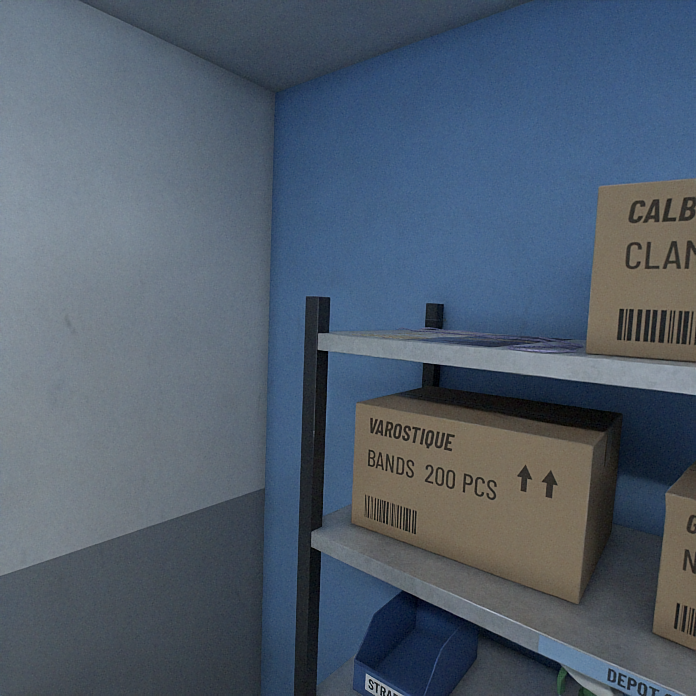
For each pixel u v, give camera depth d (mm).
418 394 949
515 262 1025
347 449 1345
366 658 944
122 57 1113
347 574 1366
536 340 809
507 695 917
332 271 1351
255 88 1409
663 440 868
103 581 1188
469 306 1096
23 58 964
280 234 1477
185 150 1257
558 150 960
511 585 689
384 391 1256
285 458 1507
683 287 529
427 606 1079
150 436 1253
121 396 1185
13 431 1012
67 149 1043
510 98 1015
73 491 1116
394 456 805
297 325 1448
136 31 1132
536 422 746
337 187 1326
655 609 588
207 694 1467
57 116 1022
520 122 1004
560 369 560
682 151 830
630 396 899
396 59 1188
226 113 1341
